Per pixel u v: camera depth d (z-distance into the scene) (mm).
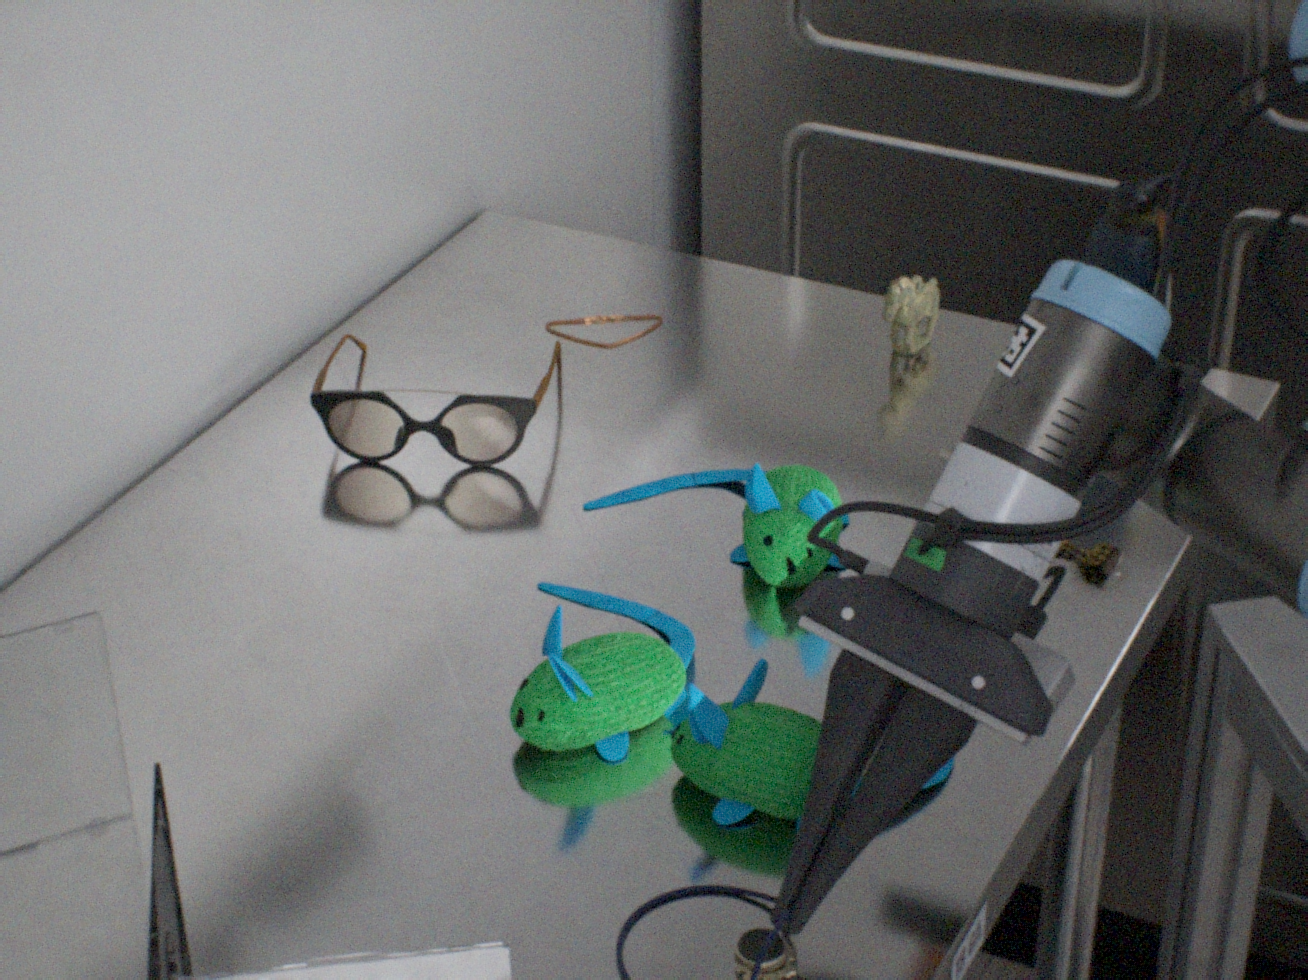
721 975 1133
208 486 1500
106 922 1168
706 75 2044
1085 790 1688
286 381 1609
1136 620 1369
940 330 1658
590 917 1167
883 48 1955
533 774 1260
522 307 1693
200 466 1520
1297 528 1084
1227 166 1869
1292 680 1345
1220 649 1394
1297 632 1384
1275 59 1810
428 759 1271
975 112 1946
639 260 1751
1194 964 1506
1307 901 2173
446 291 1714
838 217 2053
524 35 1827
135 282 1465
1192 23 1827
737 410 1570
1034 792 1242
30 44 1328
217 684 1328
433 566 1423
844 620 1132
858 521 1458
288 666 1341
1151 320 1107
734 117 2052
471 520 1464
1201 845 1458
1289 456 1103
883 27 1947
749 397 1584
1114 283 1102
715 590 1399
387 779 1257
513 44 1815
